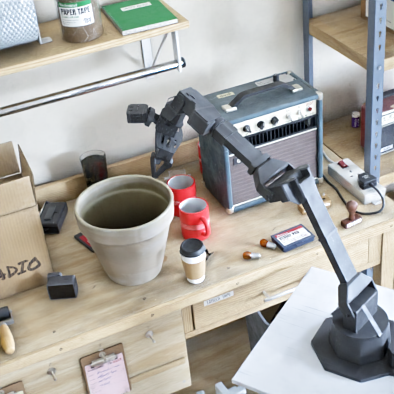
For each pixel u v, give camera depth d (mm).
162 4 2137
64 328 1936
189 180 2286
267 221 2223
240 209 2255
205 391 2657
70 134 2339
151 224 1900
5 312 1964
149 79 2361
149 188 2080
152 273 2037
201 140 2277
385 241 2246
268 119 2159
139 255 1956
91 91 2077
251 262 2080
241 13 2384
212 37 2382
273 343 1837
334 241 1698
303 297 1958
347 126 2658
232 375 2705
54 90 2251
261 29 2440
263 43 2467
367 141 2321
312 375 1746
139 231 1893
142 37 2026
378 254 2269
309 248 2107
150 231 1910
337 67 2632
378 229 2164
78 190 2397
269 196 1693
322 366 1764
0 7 1844
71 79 2257
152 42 2307
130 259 1959
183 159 2503
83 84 2280
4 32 1880
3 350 1892
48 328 1941
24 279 2045
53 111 2281
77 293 2029
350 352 1740
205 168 2319
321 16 2470
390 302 1915
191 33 2346
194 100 1770
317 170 2318
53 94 2043
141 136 2444
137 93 2367
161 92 2399
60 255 2179
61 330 1931
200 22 2341
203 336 2873
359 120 2639
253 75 2508
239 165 2191
